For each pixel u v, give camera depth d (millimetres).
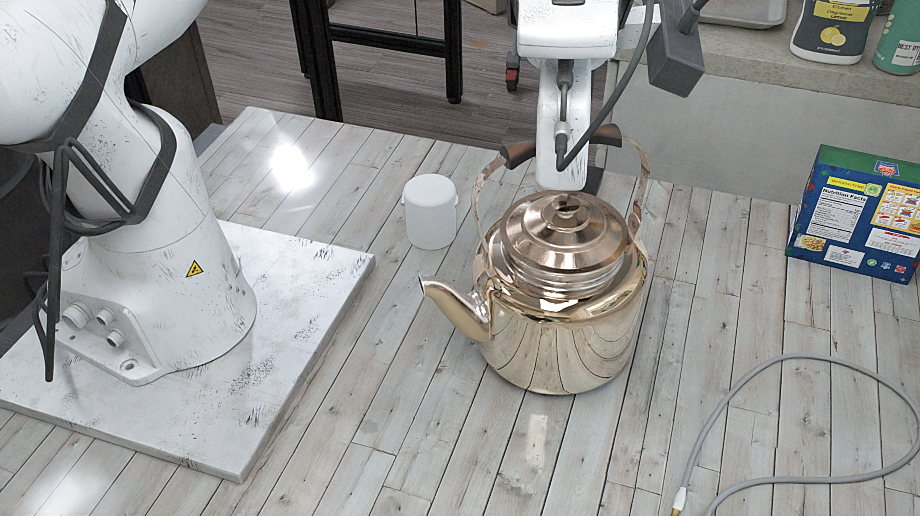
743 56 1200
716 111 1273
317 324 801
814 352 782
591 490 675
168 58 2387
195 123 2587
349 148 1053
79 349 770
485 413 736
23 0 503
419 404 745
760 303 833
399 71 2985
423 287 680
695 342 795
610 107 466
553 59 564
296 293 834
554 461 697
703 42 1234
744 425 721
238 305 781
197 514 665
